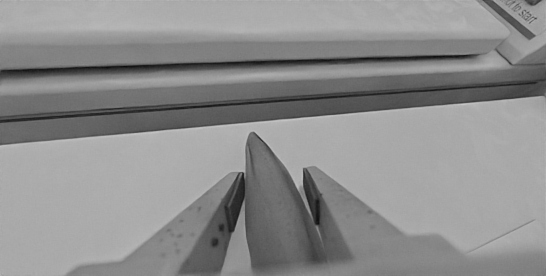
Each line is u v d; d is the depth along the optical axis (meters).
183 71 0.148
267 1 0.153
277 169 0.091
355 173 0.123
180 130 0.124
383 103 0.225
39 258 0.086
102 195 0.101
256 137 0.107
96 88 0.136
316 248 0.072
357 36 0.150
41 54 0.118
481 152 0.143
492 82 0.227
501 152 0.145
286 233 0.072
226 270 0.092
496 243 0.111
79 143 0.112
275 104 0.189
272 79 0.159
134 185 0.105
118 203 0.100
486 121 0.159
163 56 0.134
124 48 0.124
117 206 0.099
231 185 0.079
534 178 0.137
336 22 0.149
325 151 0.128
